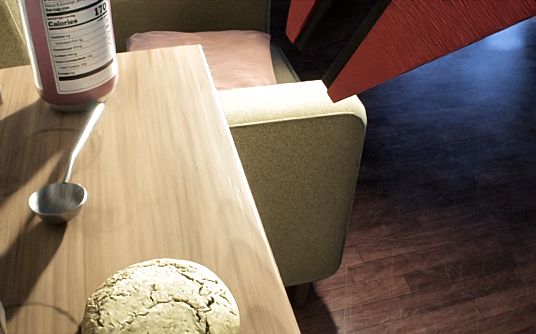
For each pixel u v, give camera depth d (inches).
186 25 55.65
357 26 101.72
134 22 53.87
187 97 15.94
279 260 41.76
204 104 15.66
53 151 13.71
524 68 91.84
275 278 10.70
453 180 66.10
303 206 38.63
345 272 54.09
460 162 69.07
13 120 14.80
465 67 90.56
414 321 49.35
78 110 15.08
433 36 2.09
